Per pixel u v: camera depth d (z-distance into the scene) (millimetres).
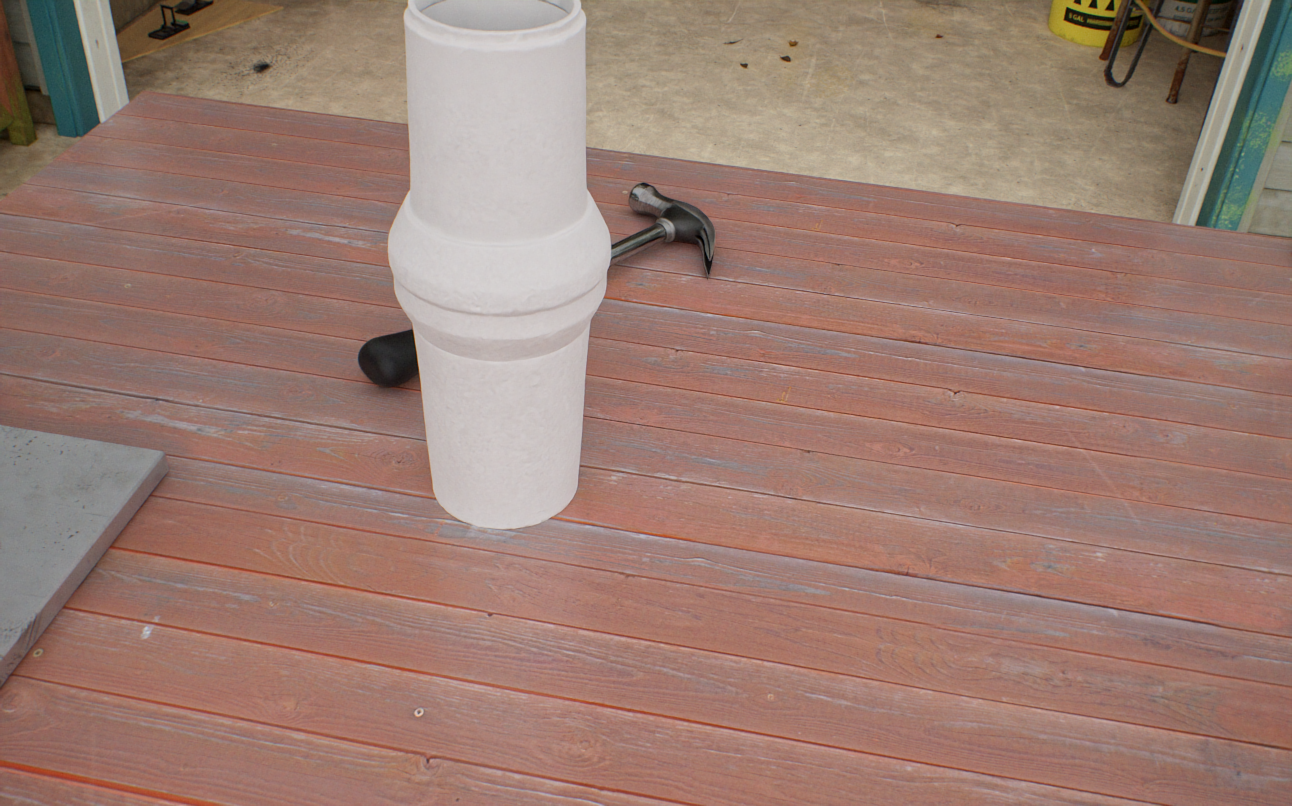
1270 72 2377
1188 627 716
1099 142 3163
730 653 682
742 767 623
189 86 3134
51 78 2795
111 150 1114
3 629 646
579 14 609
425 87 601
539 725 637
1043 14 3907
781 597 718
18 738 613
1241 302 1010
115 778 598
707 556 742
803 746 635
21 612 656
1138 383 910
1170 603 731
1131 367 926
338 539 736
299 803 593
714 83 3327
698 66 3415
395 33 3488
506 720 638
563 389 706
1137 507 799
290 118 1185
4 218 1010
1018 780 626
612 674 666
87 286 937
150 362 865
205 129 1157
